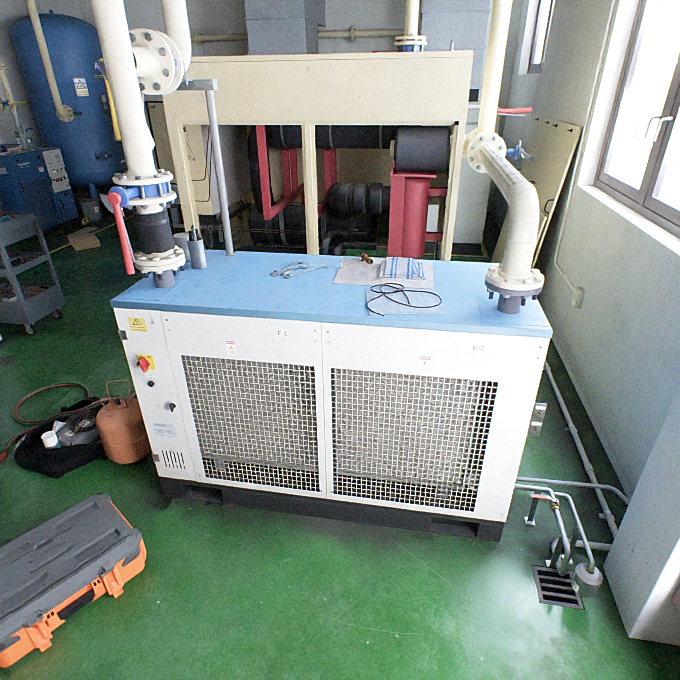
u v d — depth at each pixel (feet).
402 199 8.460
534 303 5.373
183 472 6.866
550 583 6.186
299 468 6.749
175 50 5.333
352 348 5.331
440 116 7.577
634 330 7.285
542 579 5.985
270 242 10.544
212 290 5.827
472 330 4.954
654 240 6.877
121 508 7.019
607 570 5.945
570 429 8.353
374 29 20.027
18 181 18.454
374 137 9.503
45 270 16.219
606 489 7.250
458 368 5.217
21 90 20.992
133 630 5.441
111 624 5.504
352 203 8.685
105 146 21.682
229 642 5.313
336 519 6.786
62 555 5.611
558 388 9.656
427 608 5.634
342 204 8.751
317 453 6.286
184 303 5.486
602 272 8.703
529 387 5.177
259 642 5.309
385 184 11.515
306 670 5.050
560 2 13.057
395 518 6.562
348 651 5.215
